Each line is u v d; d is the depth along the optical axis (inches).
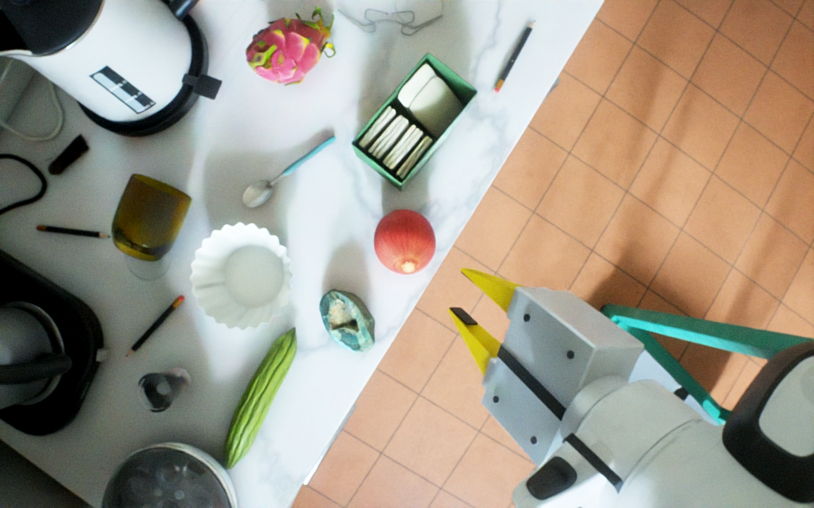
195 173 26.96
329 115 26.92
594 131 62.64
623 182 62.73
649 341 57.05
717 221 62.80
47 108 26.90
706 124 62.63
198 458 24.54
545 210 62.77
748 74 62.54
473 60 26.89
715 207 62.77
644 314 51.06
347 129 26.93
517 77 26.90
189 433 27.14
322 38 25.63
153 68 22.98
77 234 26.75
